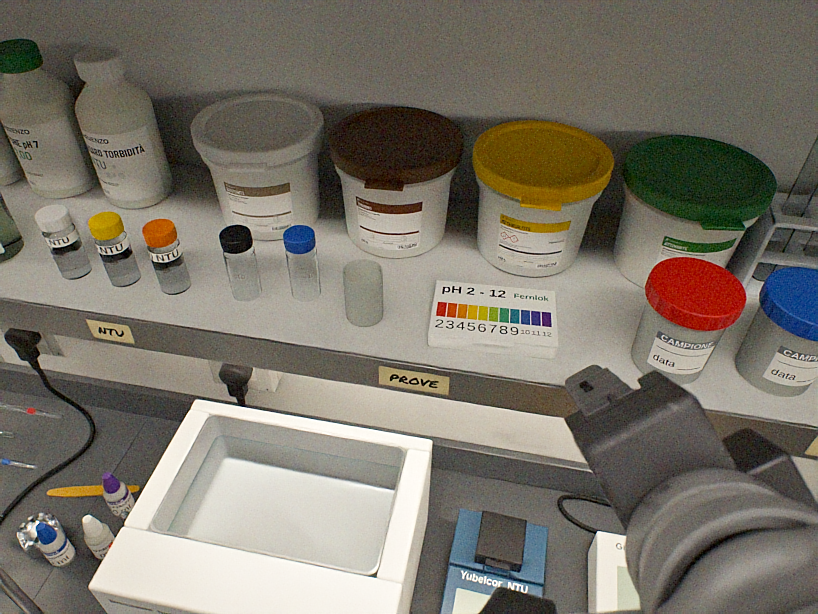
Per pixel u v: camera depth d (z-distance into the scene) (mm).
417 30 528
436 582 805
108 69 527
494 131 526
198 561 631
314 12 535
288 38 555
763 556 175
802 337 400
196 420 758
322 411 916
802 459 783
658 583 196
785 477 241
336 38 546
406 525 662
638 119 541
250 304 506
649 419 236
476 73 542
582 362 465
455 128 529
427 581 806
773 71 495
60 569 811
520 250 515
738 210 447
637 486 238
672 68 508
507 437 871
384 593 610
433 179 502
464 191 623
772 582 170
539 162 494
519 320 476
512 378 439
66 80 628
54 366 976
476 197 625
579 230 514
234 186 527
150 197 599
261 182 522
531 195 468
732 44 488
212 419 766
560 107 548
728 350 476
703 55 497
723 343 481
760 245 489
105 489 825
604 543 781
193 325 488
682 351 424
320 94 584
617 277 538
